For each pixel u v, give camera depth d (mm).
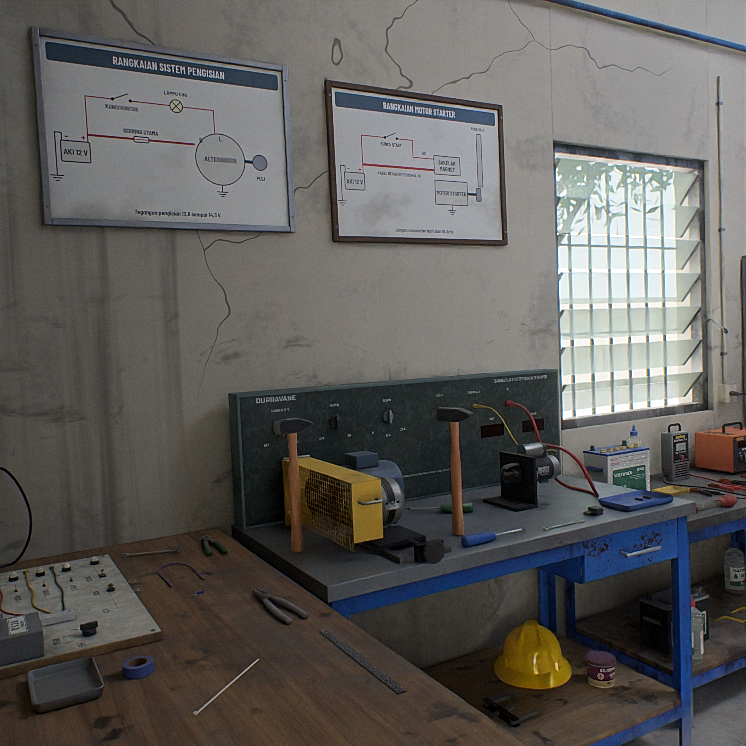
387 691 1169
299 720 1091
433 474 2543
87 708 1154
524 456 2354
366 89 2483
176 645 1381
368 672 1238
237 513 2237
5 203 1961
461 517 2047
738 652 2663
